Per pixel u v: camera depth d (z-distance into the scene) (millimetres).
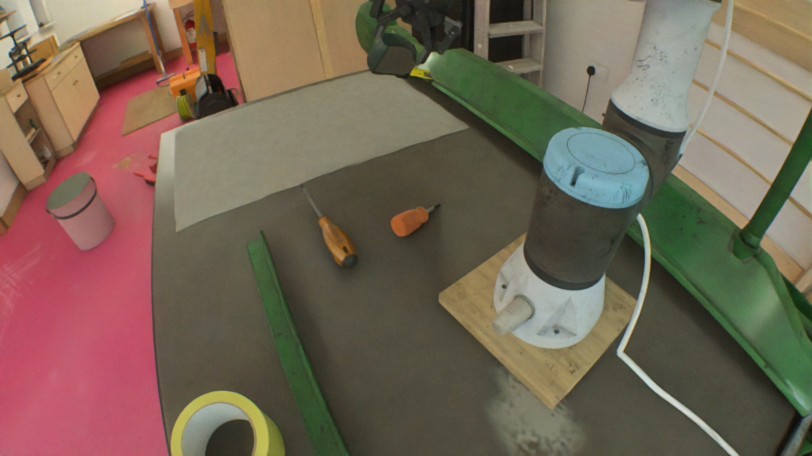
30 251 1671
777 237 1208
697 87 1389
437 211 564
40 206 2010
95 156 2431
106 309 1386
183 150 739
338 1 1917
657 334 392
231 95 2678
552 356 370
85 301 1414
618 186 249
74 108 2589
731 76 1198
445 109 796
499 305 403
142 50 3839
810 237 1039
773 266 323
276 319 427
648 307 421
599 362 377
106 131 2751
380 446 330
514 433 331
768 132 1121
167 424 334
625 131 319
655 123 293
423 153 676
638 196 259
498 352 381
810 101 852
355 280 478
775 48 937
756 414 290
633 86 304
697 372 347
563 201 280
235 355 402
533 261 347
